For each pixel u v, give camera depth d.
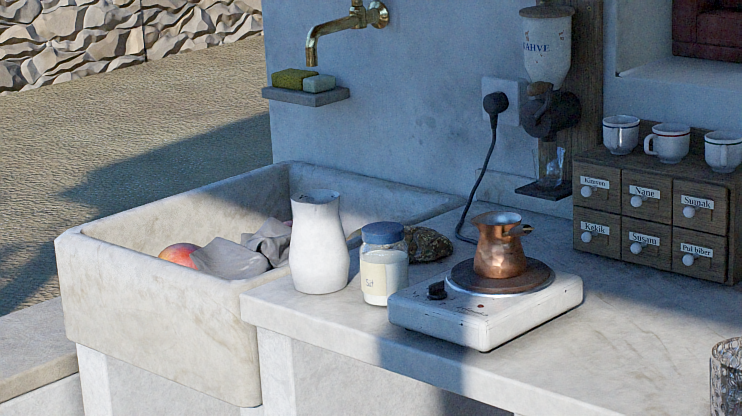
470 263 2.163
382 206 2.830
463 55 2.664
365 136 2.897
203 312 2.363
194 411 2.865
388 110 2.834
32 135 7.018
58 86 8.079
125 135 6.923
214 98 7.590
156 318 2.463
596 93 2.440
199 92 7.747
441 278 2.139
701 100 2.335
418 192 2.769
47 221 5.661
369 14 2.746
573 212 2.380
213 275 2.372
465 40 2.651
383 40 2.795
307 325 2.185
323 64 2.928
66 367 2.750
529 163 2.621
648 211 2.261
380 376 2.458
